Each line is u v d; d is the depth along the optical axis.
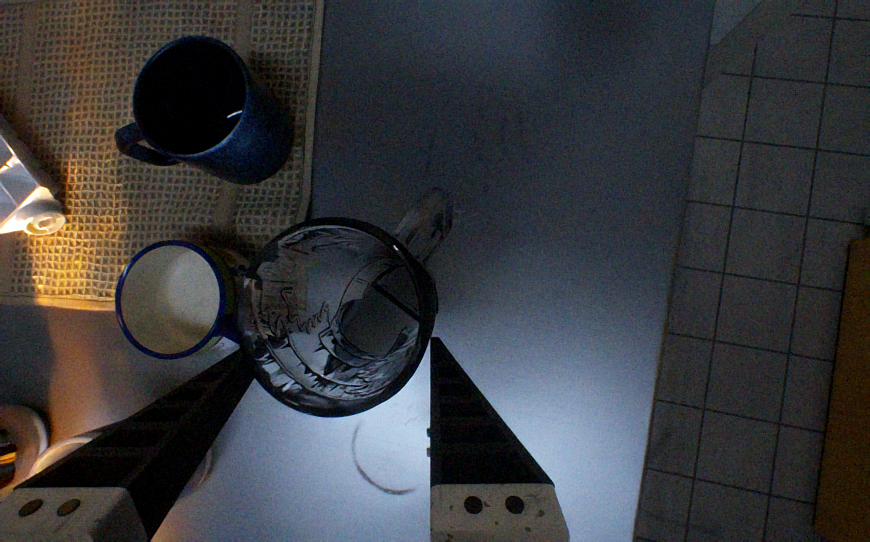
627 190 0.306
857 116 1.110
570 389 0.302
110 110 0.360
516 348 0.308
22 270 0.361
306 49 0.341
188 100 0.299
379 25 0.337
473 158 0.321
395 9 0.337
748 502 1.084
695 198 1.147
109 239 0.352
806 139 1.121
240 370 0.161
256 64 0.346
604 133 0.310
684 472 1.107
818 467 1.070
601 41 0.315
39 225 0.344
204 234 0.333
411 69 0.331
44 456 0.257
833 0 1.135
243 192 0.339
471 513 0.090
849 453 0.995
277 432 0.327
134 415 0.129
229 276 0.285
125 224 0.351
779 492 1.077
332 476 0.319
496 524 0.087
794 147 1.124
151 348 0.285
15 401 0.357
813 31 1.136
